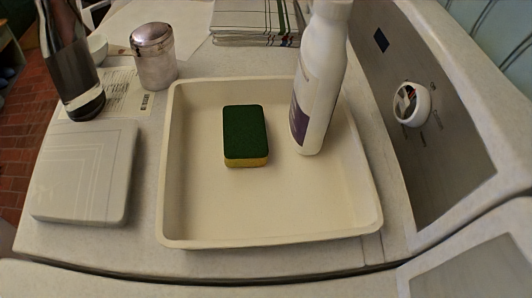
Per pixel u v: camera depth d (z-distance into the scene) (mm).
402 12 402
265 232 355
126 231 349
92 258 322
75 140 391
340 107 422
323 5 268
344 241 350
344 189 390
